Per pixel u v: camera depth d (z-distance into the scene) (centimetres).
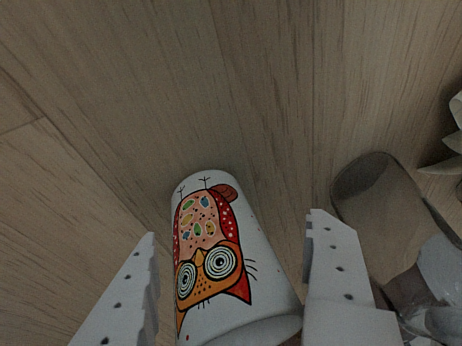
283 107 11.3
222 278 8.9
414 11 10.1
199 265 9.4
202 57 9.0
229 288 8.6
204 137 11.2
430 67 12.2
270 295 8.6
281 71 10.2
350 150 14.6
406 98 13.1
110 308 7.6
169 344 27.2
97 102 9.0
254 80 10.1
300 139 12.9
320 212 11.3
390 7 9.7
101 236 13.4
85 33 7.6
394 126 14.3
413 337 124.6
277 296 8.7
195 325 8.5
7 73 7.7
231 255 9.3
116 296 7.9
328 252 9.1
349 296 7.6
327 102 11.8
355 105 12.5
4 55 7.4
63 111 8.8
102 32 7.7
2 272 13.1
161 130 10.4
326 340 5.4
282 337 11.0
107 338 6.8
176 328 9.3
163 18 7.9
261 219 16.7
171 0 7.7
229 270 9.0
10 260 12.7
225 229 10.0
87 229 12.8
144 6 7.6
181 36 8.4
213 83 9.7
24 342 18.3
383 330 5.5
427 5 10.1
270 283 9.0
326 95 11.6
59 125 9.1
